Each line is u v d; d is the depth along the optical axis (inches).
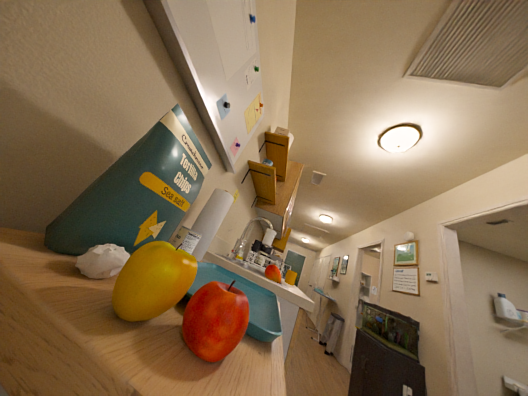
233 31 20.24
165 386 3.96
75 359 3.94
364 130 56.92
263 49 29.61
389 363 50.90
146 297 5.39
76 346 4.07
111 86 11.28
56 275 6.12
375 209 97.16
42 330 4.29
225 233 41.41
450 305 49.57
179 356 5.11
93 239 8.41
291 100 58.29
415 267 67.15
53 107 9.12
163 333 5.80
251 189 50.23
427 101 42.44
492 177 49.79
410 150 56.24
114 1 10.00
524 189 41.34
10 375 3.86
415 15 31.34
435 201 68.78
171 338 5.74
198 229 21.42
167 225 13.27
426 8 30.11
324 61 44.14
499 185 47.23
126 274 5.56
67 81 9.30
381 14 32.99
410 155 57.87
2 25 6.97
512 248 77.72
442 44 33.09
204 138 22.51
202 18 15.68
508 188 44.82
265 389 5.35
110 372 3.79
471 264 83.30
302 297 25.47
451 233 59.67
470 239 84.99
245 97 28.41
